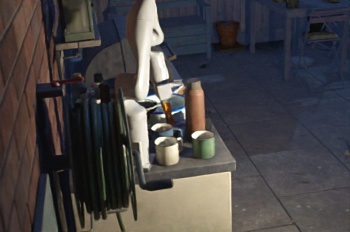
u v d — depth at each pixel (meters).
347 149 3.843
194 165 1.861
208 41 6.010
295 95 4.913
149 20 1.737
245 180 3.507
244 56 6.178
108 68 2.644
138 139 1.813
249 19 6.105
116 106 1.393
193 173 1.860
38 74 1.435
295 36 5.692
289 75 5.277
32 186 1.066
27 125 1.108
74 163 1.329
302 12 5.050
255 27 6.629
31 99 1.209
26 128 1.087
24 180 0.977
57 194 1.437
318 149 3.867
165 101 2.008
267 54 6.202
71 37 1.905
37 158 1.201
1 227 0.723
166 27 5.831
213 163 1.868
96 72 2.641
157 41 1.977
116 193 1.351
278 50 6.338
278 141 4.029
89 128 1.311
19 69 1.091
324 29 6.476
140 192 1.850
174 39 5.937
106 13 6.228
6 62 0.934
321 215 3.084
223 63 5.967
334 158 3.726
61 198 1.540
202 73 5.673
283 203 3.224
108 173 1.314
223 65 5.898
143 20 1.725
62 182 1.431
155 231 1.926
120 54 2.628
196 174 1.864
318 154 3.795
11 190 0.831
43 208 1.058
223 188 1.908
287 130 4.205
